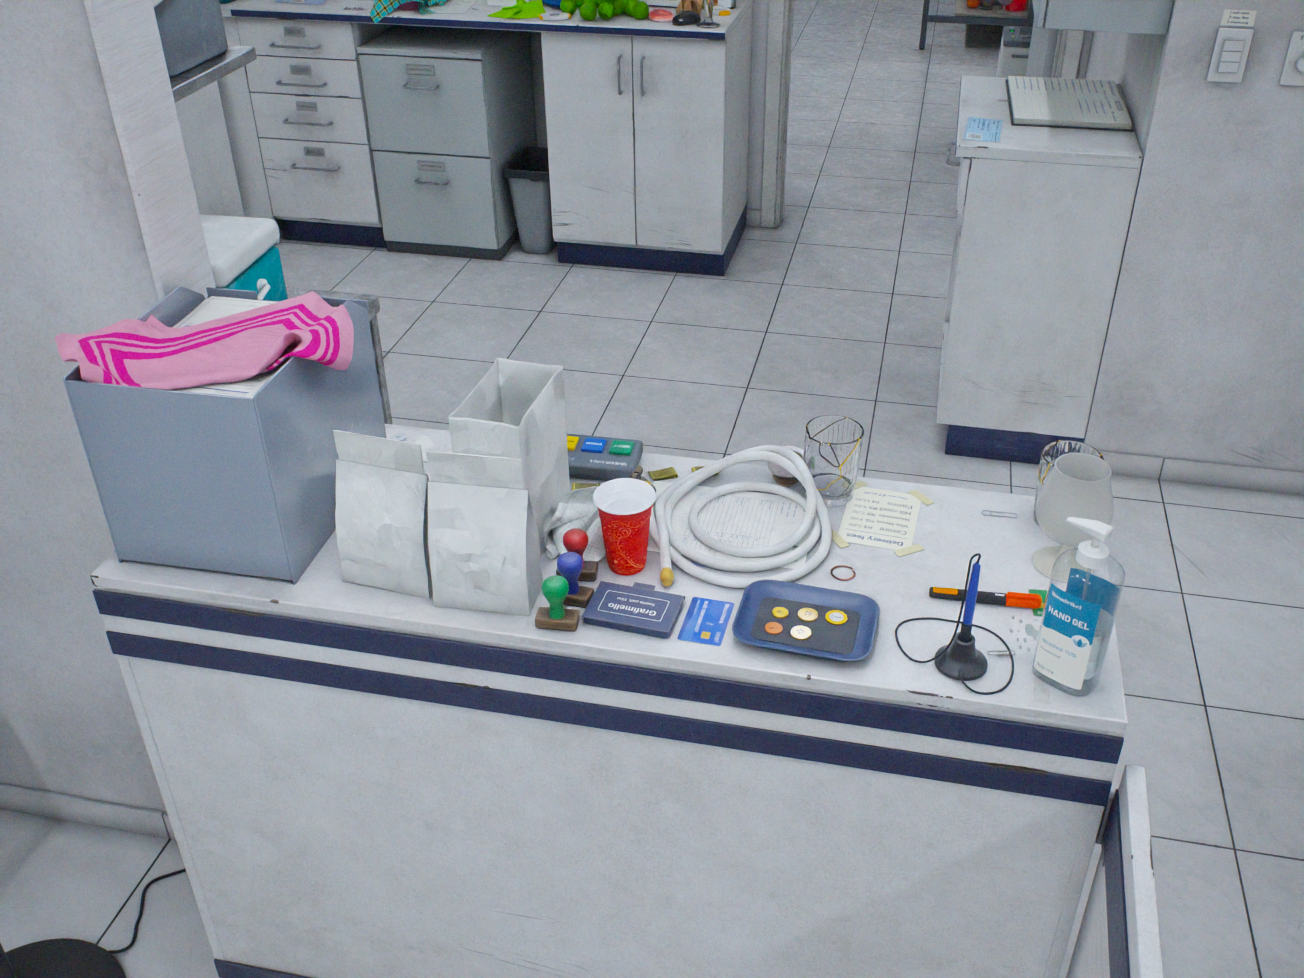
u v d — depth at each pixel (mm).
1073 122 3217
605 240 4628
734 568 1606
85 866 2379
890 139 6006
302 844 1836
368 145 4634
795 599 1558
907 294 4519
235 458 1502
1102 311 3264
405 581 1567
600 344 4199
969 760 1458
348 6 4444
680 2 4286
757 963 1755
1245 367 3257
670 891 1711
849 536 1677
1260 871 2349
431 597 1574
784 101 4815
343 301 1735
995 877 1559
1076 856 1507
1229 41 2832
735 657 1475
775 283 4606
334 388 1650
